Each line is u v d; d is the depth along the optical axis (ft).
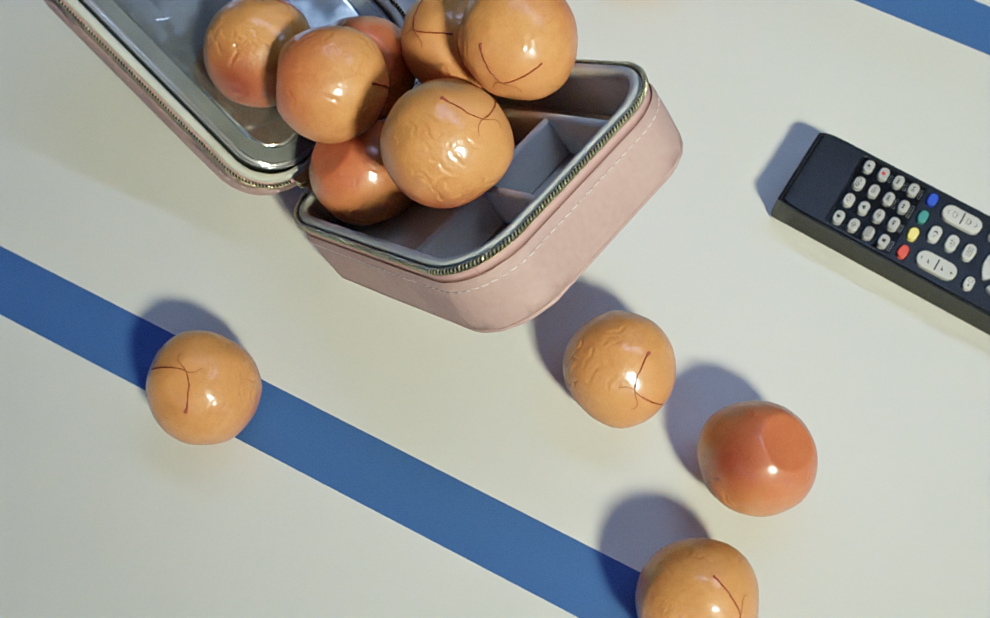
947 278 1.751
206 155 1.801
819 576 1.655
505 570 1.664
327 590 1.657
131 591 1.661
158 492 1.716
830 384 1.766
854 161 1.836
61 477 1.727
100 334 1.814
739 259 1.848
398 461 1.728
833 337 1.795
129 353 1.801
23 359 1.800
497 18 1.516
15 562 1.679
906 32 2.011
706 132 1.939
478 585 1.657
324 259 1.859
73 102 1.980
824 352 1.786
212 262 1.860
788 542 1.674
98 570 1.673
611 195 1.447
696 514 1.692
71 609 1.652
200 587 1.661
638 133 1.451
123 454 1.739
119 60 1.740
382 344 1.801
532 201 1.403
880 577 1.653
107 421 1.759
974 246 1.771
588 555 1.670
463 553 1.674
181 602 1.654
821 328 1.801
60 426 1.757
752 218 1.876
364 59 1.573
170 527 1.695
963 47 1.997
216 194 1.907
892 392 1.759
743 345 1.792
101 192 1.912
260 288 1.841
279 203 1.899
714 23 2.023
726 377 1.772
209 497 1.712
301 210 1.753
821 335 1.796
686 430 1.741
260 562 1.674
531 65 1.524
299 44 1.575
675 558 1.525
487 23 1.522
